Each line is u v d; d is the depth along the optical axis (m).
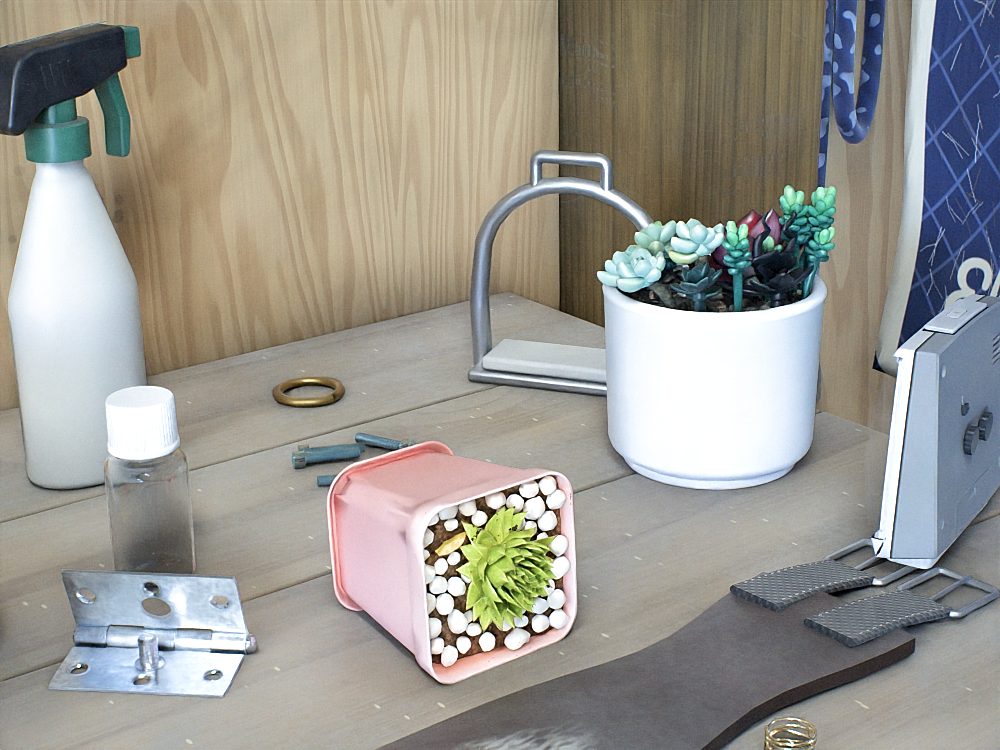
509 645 0.734
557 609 0.748
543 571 0.720
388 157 1.150
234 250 1.098
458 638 0.724
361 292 1.166
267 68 1.077
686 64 1.125
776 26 1.165
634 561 0.820
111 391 0.903
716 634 0.724
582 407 1.014
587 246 1.241
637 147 1.173
